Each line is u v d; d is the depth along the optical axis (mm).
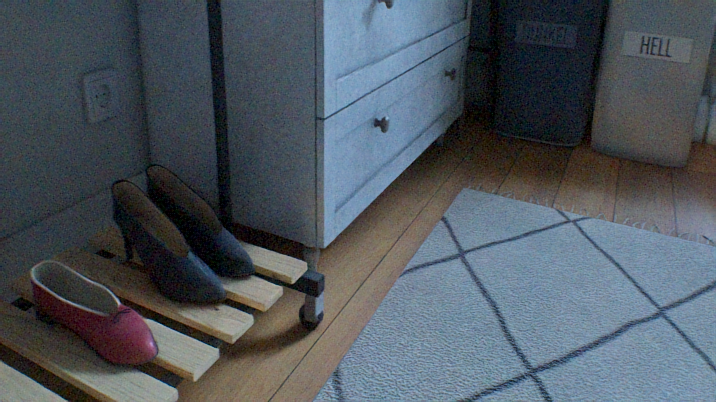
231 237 970
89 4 1084
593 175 1755
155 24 1153
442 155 1873
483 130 2113
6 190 984
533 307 1125
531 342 1030
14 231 1009
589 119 2227
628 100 1830
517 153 1907
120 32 1160
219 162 1043
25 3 966
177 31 1131
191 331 1041
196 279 874
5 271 989
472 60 2393
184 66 1146
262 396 904
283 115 1064
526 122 1999
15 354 969
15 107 977
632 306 1140
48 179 1058
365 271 1233
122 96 1189
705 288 1204
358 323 1073
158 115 1216
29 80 994
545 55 1910
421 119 1565
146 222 955
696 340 1049
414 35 1414
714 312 1128
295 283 1031
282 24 1013
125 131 1210
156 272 891
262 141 1104
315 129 1041
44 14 1001
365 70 1159
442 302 1129
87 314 773
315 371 956
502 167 1793
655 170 1807
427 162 1814
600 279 1225
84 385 722
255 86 1077
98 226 1164
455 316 1090
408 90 1412
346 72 1097
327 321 1075
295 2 989
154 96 1207
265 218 1152
